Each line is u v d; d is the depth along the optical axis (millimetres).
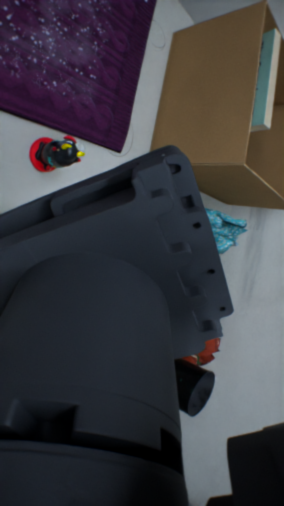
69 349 57
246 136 458
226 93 488
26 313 67
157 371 64
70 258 85
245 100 463
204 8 1159
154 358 66
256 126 455
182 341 112
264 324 831
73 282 75
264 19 448
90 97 449
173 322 105
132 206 80
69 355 56
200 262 97
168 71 584
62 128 430
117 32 461
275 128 811
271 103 446
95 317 66
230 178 564
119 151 527
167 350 76
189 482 888
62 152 370
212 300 107
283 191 785
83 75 431
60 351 56
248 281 885
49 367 52
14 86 355
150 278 93
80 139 469
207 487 844
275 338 803
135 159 106
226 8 1079
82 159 480
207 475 853
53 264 84
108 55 458
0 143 371
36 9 350
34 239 85
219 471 831
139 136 570
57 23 378
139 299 79
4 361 55
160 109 589
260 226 885
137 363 61
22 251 87
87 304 69
